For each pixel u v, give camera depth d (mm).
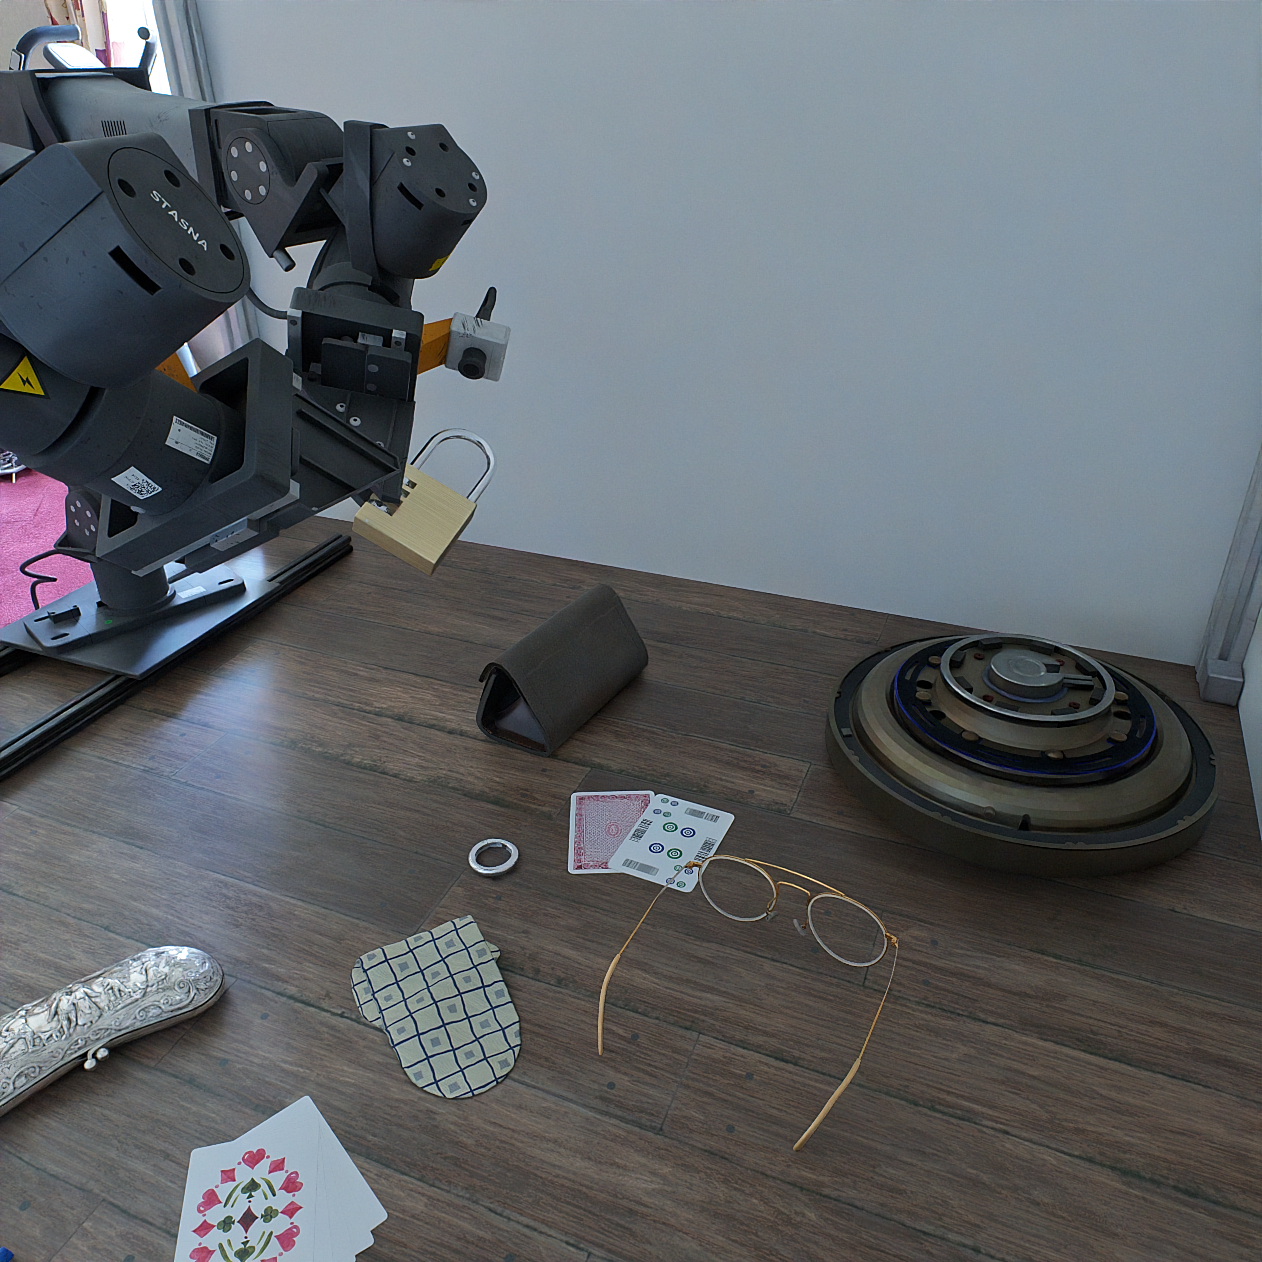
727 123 863
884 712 761
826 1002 602
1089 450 871
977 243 831
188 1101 551
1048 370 854
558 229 964
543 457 1087
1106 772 699
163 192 345
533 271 993
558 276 985
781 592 1050
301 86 998
